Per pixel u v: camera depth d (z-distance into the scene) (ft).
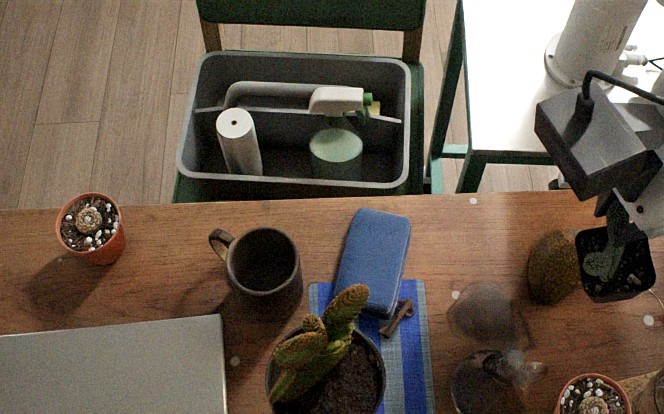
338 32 6.565
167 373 2.511
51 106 6.223
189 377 2.503
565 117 1.443
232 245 2.463
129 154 5.958
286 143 4.004
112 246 2.652
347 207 2.885
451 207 2.877
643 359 2.553
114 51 6.512
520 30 3.521
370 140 3.909
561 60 3.330
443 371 2.554
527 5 3.604
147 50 6.507
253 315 2.627
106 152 5.972
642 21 3.550
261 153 4.053
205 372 2.511
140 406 2.453
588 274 1.958
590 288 1.940
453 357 2.578
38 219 2.880
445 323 2.642
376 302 2.584
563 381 2.524
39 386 2.488
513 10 3.588
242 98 4.241
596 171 1.363
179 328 2.592
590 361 2.556
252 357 2.591
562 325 2.627
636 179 1.571
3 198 5.773
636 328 2.612
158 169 5.881
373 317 2.654
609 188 1.439
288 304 2.551
